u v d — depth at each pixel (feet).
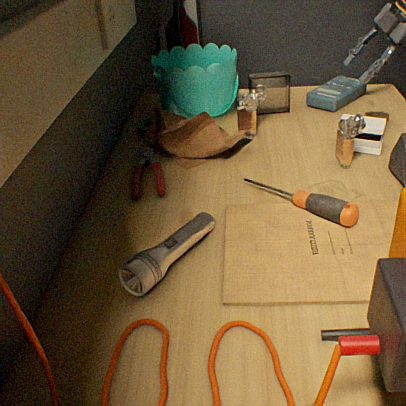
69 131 2.300
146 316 1.799
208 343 1.665
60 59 1.864
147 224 2.318
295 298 1.795
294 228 2.171
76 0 2.049
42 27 1.688
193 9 9.223
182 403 1.465
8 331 1.634
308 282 1.863
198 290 1.899
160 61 3.497
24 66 1.544
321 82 10.847
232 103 3.360
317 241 2.077
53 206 2.084
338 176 2.560
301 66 10.675
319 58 10.539
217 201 2.443
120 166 2.857
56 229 2.110
